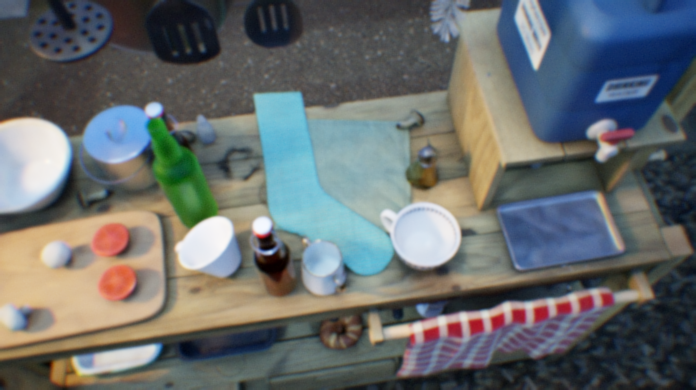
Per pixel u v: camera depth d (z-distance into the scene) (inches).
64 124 88.58
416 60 94.96
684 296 75.72
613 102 32.91
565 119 33.72
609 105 33.21
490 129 37.41
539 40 33.29
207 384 56.52
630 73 30.74
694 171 84.98
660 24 28.29
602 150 34.62
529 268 41.55
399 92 91.77
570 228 43.64
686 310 74.90
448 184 45.52
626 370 71.23
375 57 95.23
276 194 44.73
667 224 80.82
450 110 48.59
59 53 25.83
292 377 61.28
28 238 42.42
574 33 29.12
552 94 32.73
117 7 30.12
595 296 43.18
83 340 39.53
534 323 42.91
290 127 47.74
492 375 70.89
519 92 37.41
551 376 70.85
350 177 45.65
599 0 28.73
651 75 31.19
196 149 46.99
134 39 32.81
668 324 74.01
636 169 48.04
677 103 40.13
